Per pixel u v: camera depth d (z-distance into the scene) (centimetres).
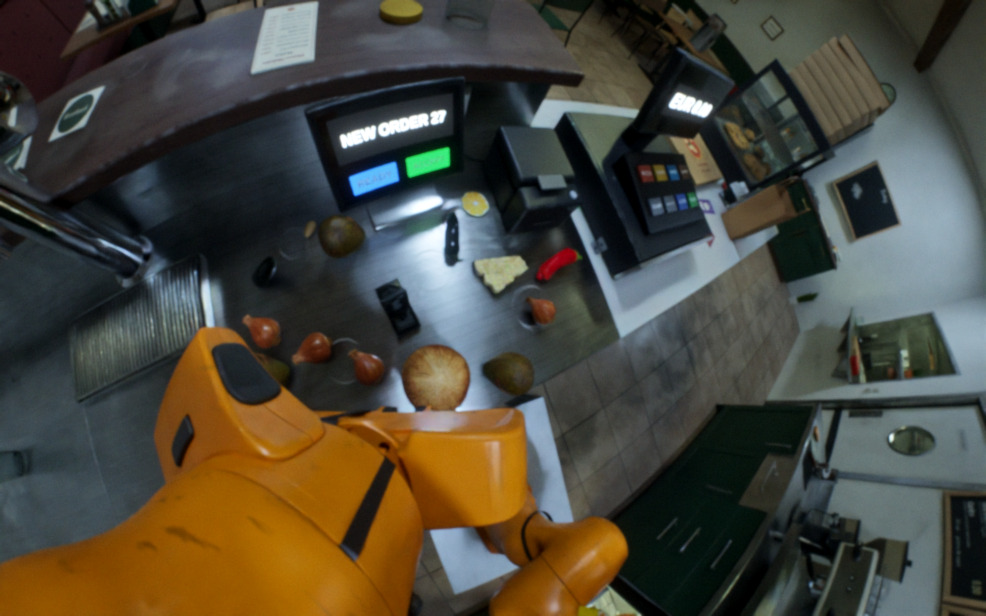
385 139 36.2
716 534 93.7
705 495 120.7
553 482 70.4
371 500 7.0
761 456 119.7
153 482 24.9
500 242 57.1
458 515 12.2
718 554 83.4
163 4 41.0
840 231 228.1
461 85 36.1
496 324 53.4
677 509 123.0
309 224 43.2
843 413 148.7
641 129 49.4
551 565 32.7
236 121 25.5
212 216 37.4
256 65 24.5
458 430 13.0
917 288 146.7
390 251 49.1
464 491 12.3
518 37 43.0
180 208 33.8
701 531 100.5
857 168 182.2
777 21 183.4
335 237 38.2
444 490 12.2
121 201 22.7
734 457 134.4
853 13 102.5
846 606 33.0
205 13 97.8
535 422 72.0
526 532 42.7
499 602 30.1
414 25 35.3
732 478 120.4
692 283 77.7
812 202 230.3
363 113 31.3
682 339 197.8
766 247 308.8
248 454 5.5
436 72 36.1
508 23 43.3
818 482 106.7
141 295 28.1
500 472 12.6
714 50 279.7
